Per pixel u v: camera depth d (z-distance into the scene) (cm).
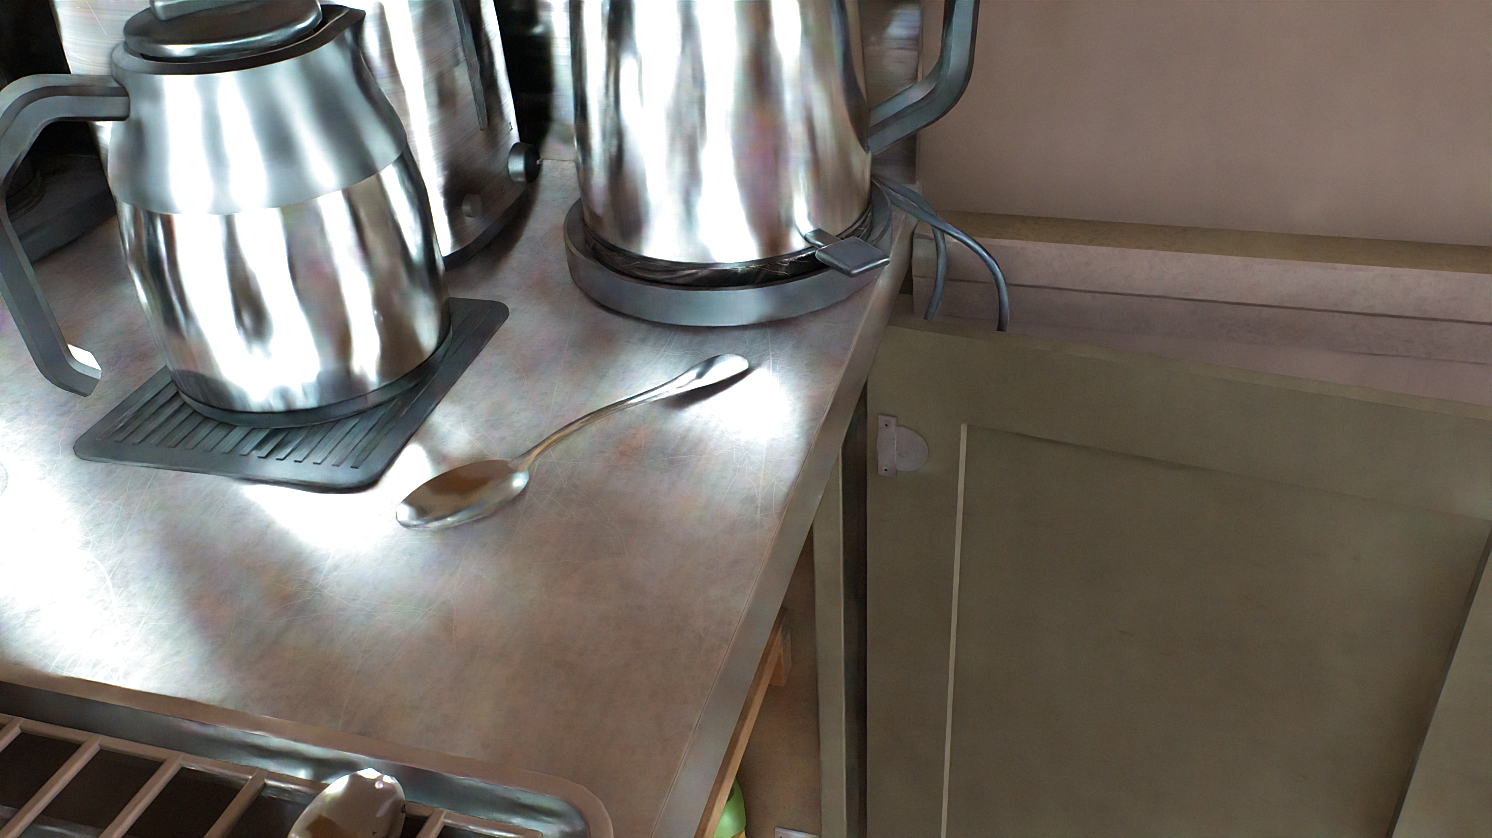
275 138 51.4
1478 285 69.1
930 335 76.8
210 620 47.5
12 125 49.4
